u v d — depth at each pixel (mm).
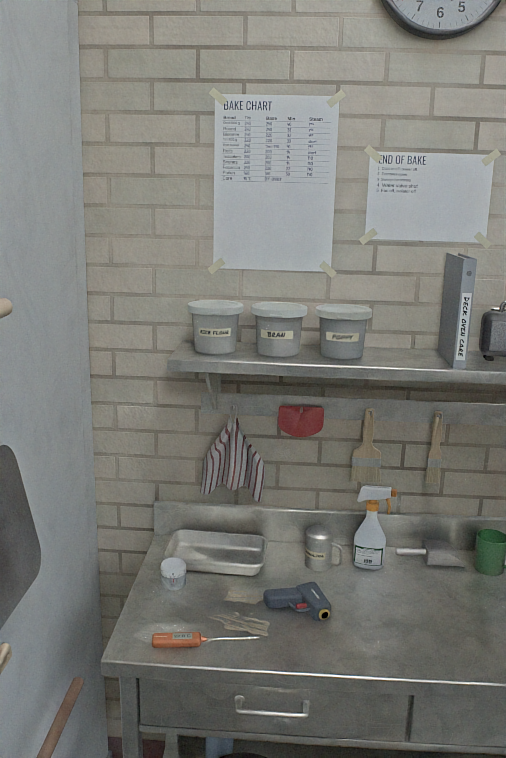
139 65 1600
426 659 1396
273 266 1703
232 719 1425
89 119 1640
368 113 1596
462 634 1480
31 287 1373
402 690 1341
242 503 1879
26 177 1322
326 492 1854
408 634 1478
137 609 1545
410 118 1593
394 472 1827
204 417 1821
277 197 1658
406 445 1804
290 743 2083
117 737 2120
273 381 1782
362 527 1725
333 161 1628
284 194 1656
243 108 1610
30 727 1447
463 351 1523
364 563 1734
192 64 1592
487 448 1792
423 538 1839
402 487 1836
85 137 1652
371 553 1722
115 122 1638
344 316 1548
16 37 1240
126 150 1654
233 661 1378
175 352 1624
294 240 1683
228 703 1415
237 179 1653
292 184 1648
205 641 1439
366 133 1608
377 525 1715
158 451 1855
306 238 1680
